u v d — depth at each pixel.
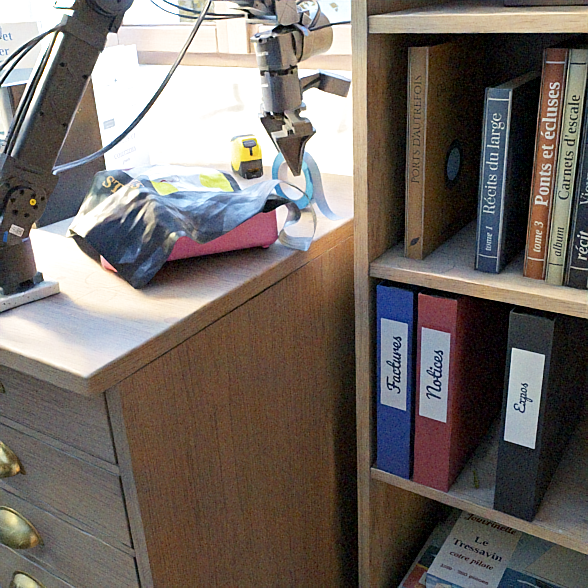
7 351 0.750
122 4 0.817
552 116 0.825
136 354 0.738
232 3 0.978
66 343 0.750
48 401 0.809
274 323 0.950
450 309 0.947
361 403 1.088
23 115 0.787
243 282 0.875
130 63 1.285
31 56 1.378
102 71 1.210
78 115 1.114
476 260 0.941
